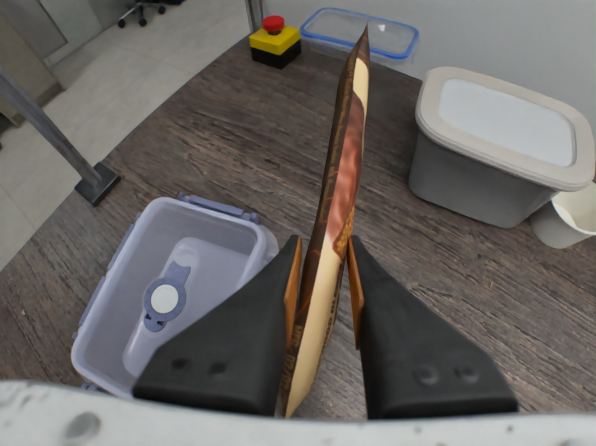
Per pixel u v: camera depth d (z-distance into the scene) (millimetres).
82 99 1751
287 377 113
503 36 383
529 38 365
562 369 305
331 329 128
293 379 112
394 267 378
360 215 412
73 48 2039
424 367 59
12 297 388
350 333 347
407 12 440
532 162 271
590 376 299
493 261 371
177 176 461
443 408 53
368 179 437
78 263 407
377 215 411
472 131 298
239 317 79
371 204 419
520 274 360
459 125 302
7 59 1468
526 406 293
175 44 1925
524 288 352
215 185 448
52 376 337
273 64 555
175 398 58
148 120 523
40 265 409
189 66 1782
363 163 449
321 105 507
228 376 60
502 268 366
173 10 2184
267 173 451
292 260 116
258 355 66
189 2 2226
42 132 337
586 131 286
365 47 138
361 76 136
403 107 497
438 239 390
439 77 330
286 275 104
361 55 137
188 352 66
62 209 452
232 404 56
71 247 419
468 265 372
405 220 405
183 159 475
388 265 380
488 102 317
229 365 62
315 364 115
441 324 73
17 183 1479
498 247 379
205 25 2011
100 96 1741
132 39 2031
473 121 304
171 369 60
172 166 470
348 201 127
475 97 321
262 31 535
